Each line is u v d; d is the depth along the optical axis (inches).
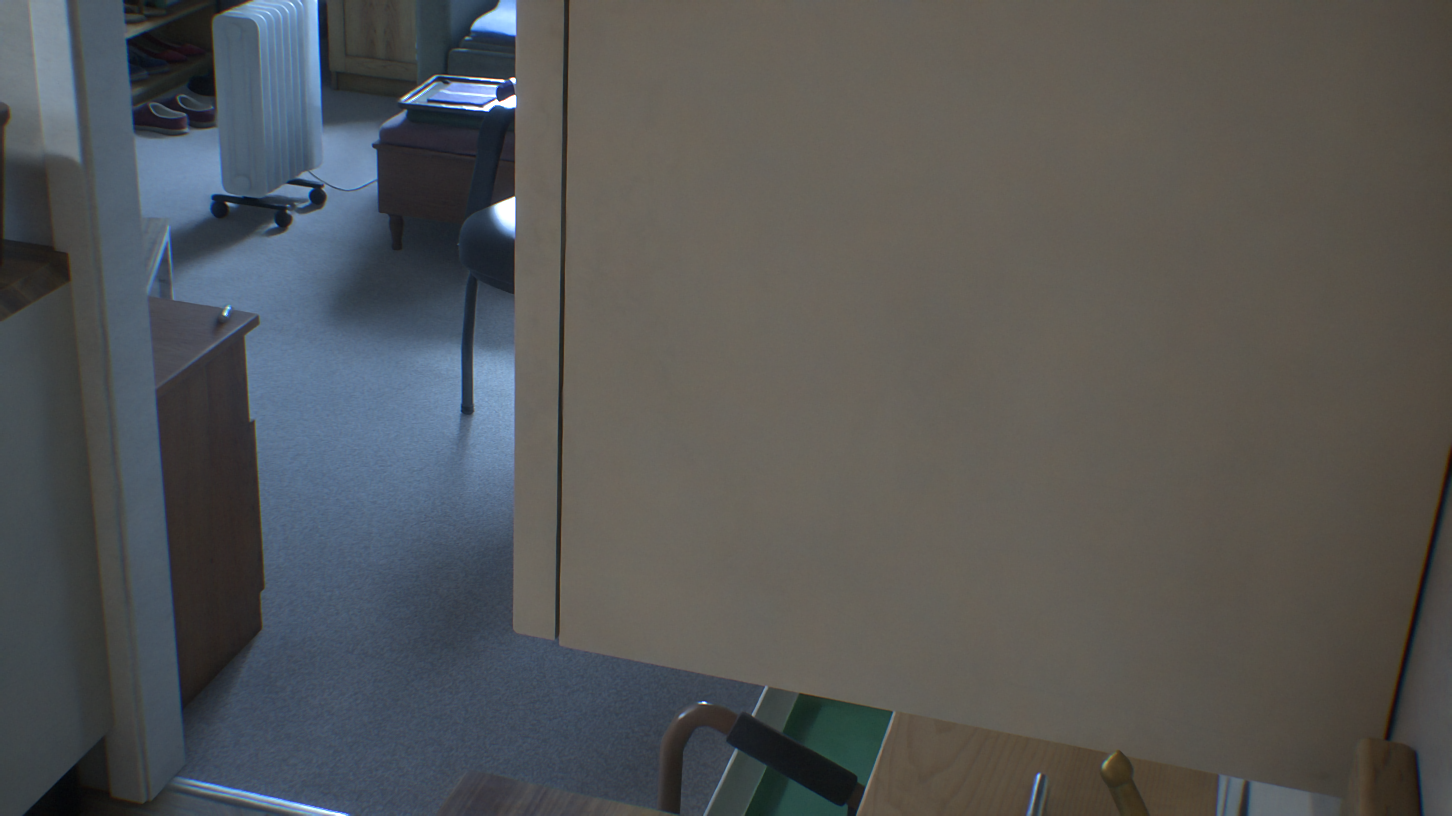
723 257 25.65
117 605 110.19
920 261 24.91
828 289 25.42
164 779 117.45
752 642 27.93
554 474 27.80
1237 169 23.33
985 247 24.59
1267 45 22.66
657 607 28.14
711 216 25.46
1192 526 25.33
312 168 217.19
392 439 163.04
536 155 25.88
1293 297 23.76
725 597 27.75
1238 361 24.27
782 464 26.64
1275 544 25.11
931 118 24.12
